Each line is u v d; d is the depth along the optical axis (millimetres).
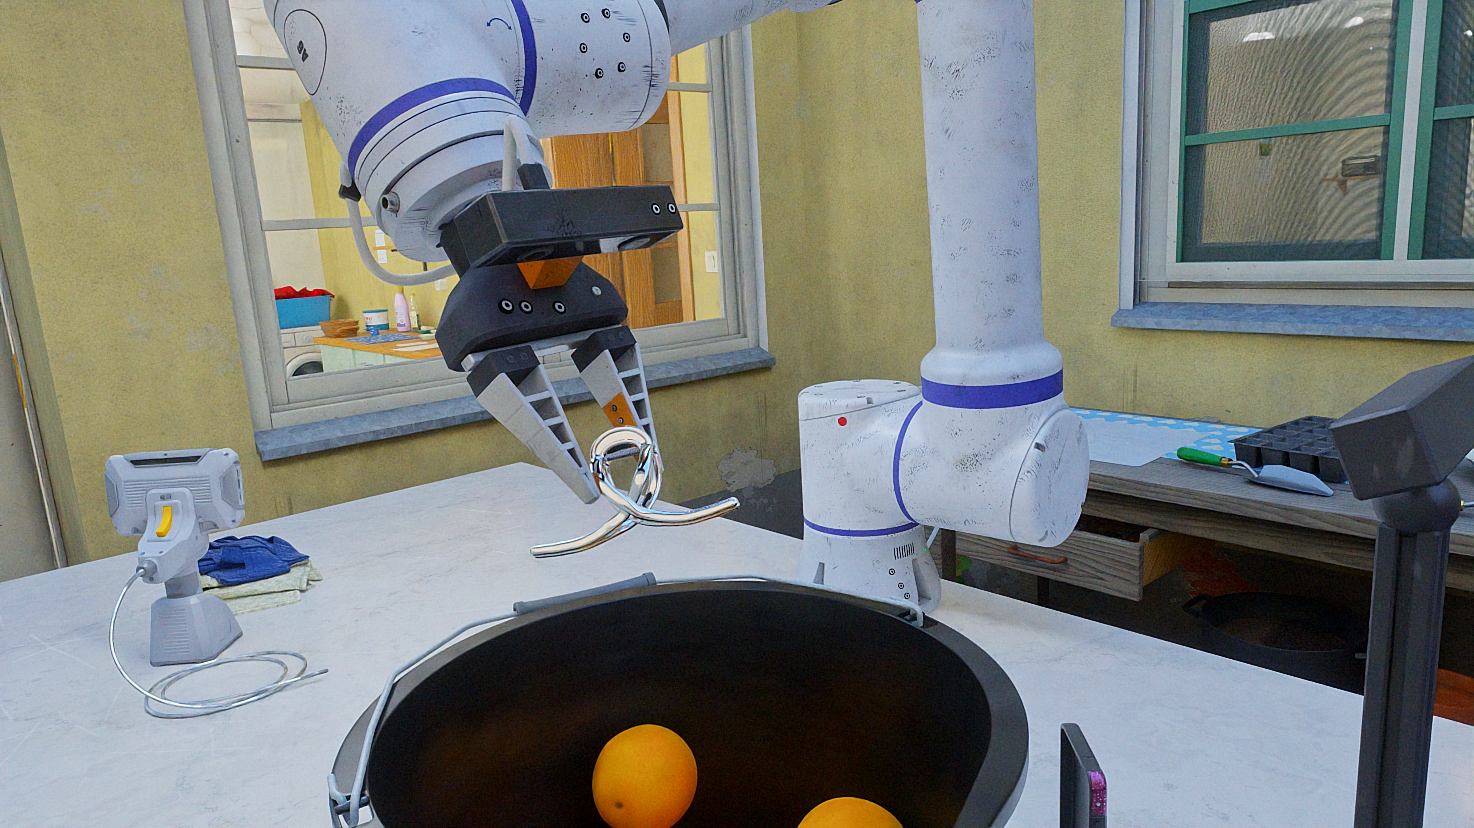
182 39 2001
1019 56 959
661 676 629
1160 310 2364
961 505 1076
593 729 615
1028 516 1024
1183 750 881
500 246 425
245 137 2165
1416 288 1991
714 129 3037
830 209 3132
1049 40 2454
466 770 544
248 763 959
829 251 3169
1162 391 2390
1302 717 924
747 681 628
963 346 1041
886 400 1163
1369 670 380
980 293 1015
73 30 1880
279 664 1186
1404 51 1923
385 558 1567
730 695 631
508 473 2089
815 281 3242
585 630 612
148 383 2031
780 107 3100
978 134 972
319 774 930
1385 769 386
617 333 532
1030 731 929
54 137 1879
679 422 2977
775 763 627
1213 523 1806
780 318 3206
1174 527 1866
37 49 1847
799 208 3206
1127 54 2316
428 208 495
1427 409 321
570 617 608
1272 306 2196
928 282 2882
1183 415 2360
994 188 984
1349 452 325
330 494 2305
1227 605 2138
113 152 1945
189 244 2052
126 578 1547
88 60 1901
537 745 591
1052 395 1039
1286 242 2186
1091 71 2384
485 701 563
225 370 2125
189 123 2026
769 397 3215
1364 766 388
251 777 933
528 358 481
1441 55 1906
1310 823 768
